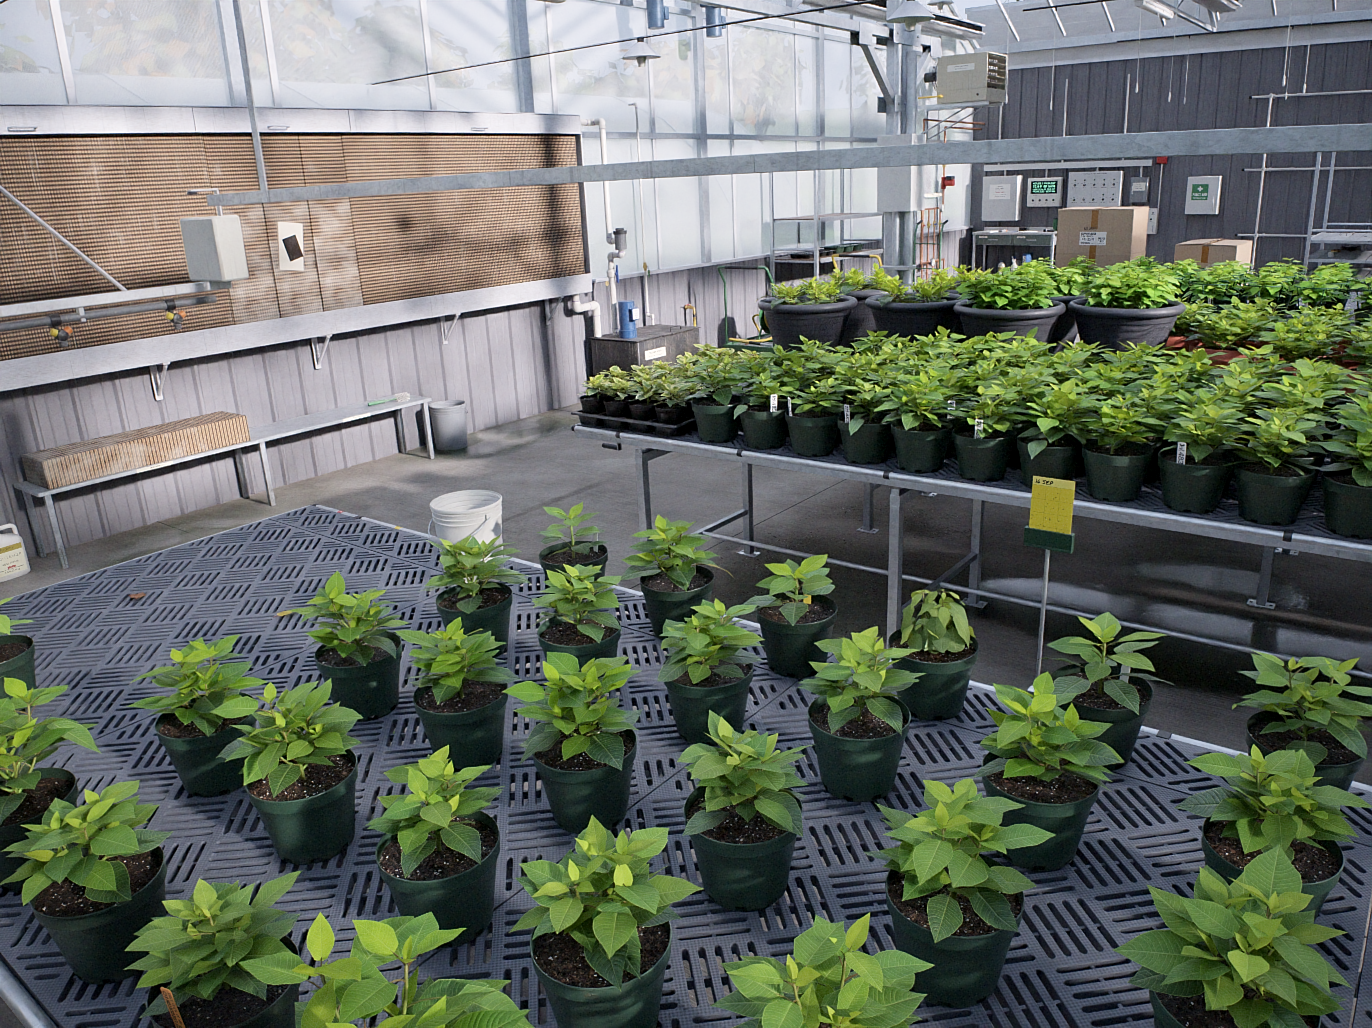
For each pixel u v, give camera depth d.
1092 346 3.913
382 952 0.914
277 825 1.446
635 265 8.752
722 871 1.321
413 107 6.694
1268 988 0.893
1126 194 12.972
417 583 2.562
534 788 1.657
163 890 1.298
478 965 1.275
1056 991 1.188
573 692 1.507
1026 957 1.249
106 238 5.093
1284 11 11.325
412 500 5.907
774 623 1.939
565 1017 1.105
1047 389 3.352
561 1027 1.130
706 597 2.148
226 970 1.019
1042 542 1.773
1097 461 2.905
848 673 1.539
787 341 4.952
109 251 5.116
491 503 2.584
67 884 1.276
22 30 4.797
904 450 3.299
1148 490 3.028
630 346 8.044
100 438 5.315
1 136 4.630
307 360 6.349
